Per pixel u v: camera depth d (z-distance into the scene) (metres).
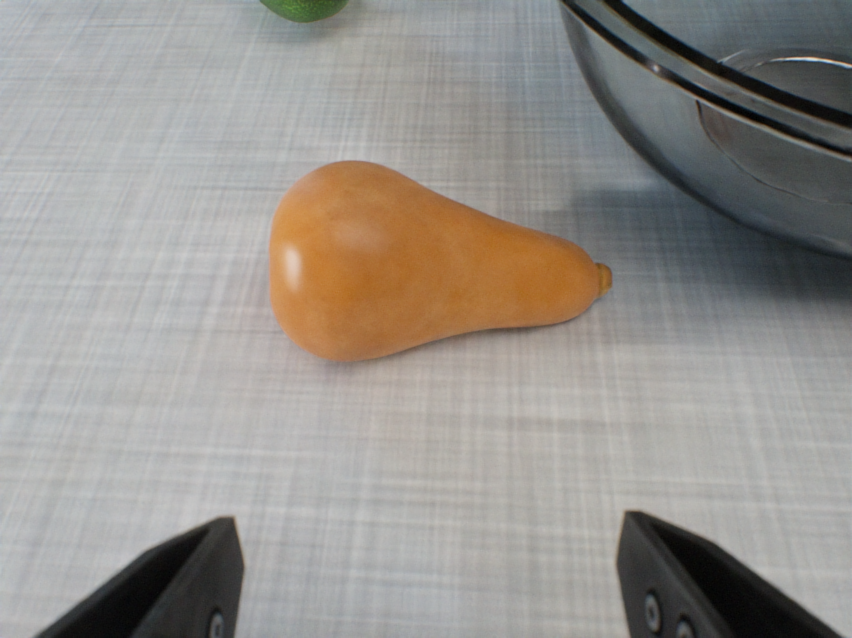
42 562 0.208
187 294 0.266
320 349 0.211
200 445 0.228
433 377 0.238
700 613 0.086
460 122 0.315
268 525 0.211
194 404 0.237
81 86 0.347
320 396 0.236
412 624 0.193
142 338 0.255
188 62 0.354
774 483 0.210
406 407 0.232
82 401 0.240
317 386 0.239
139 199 0.297
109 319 0.261
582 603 0.193
